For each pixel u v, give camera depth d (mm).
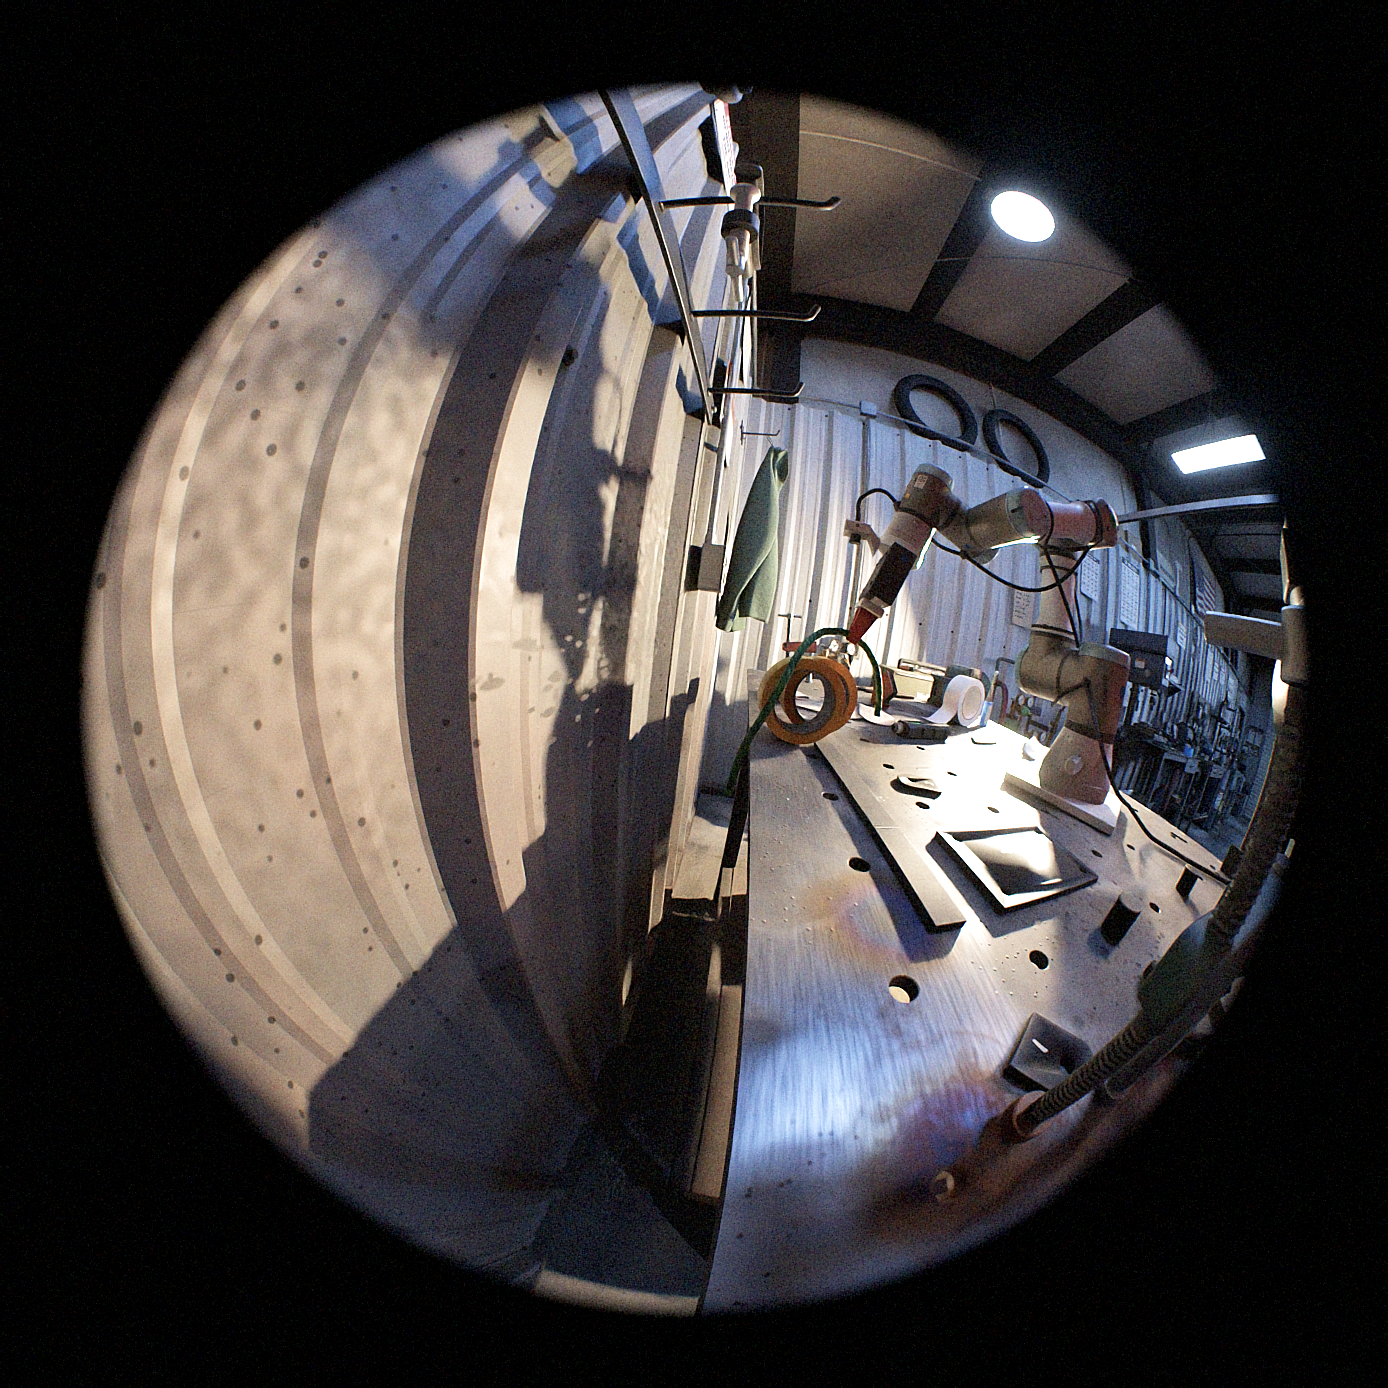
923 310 1023
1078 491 1339
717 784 2127
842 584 1774
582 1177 214
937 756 445
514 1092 170
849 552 1728
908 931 142
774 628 1858
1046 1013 61
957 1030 76
